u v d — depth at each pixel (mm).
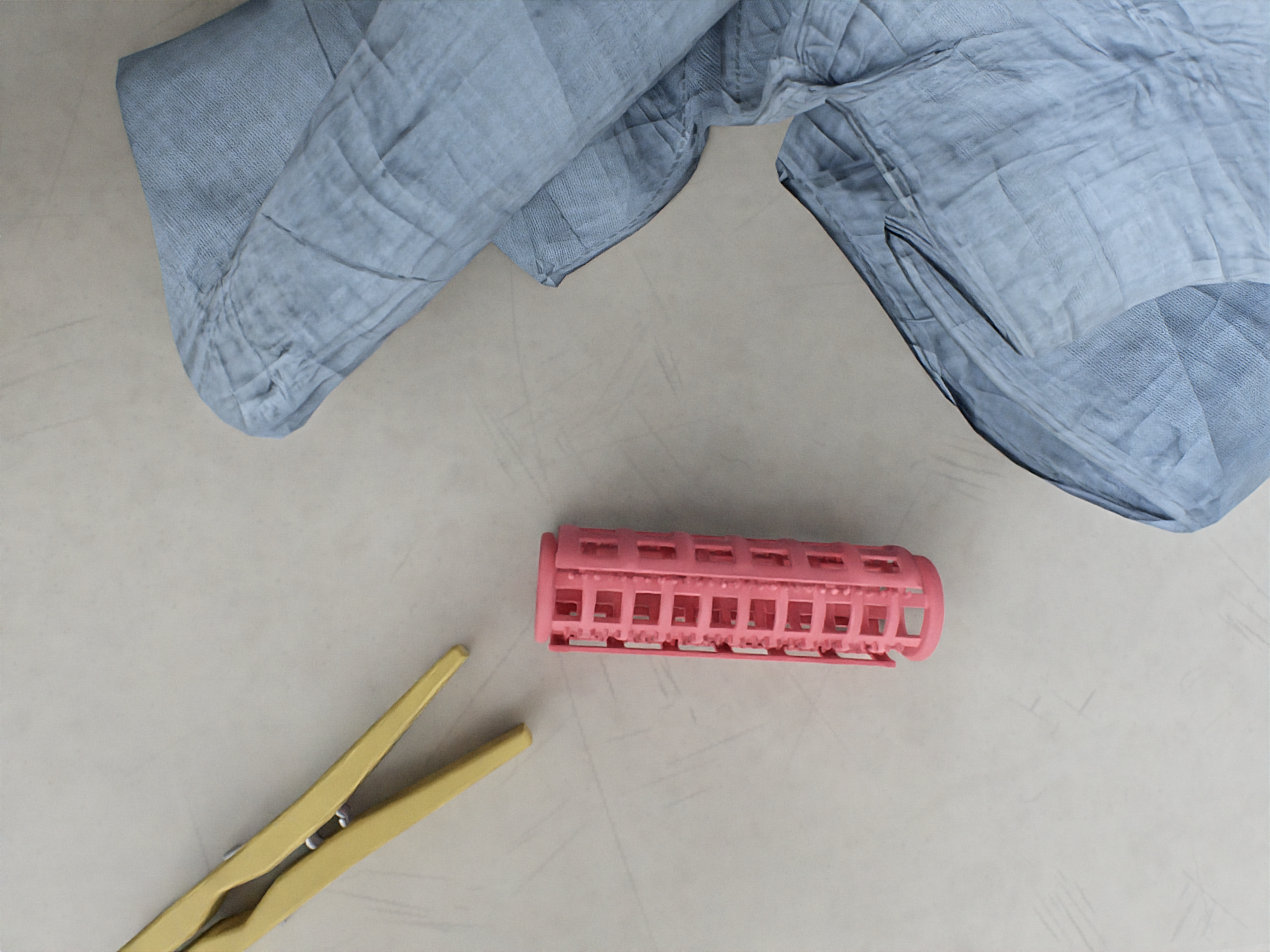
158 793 151
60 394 158
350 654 159
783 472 174
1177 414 158
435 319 169
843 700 169
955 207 138
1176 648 179
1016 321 141
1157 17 130
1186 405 159
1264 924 174
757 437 174
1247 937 173
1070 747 174
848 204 178
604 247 172
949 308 170
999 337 169
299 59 153
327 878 143
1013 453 172
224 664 156
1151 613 180
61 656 152
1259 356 160
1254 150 131
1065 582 178
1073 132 130
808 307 180
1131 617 179
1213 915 173
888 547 161
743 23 177
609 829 160
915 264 170
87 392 159
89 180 165
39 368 159
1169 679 178
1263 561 185
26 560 154
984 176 135
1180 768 176
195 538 158
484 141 133
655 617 161
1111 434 159
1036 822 171
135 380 161
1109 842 172
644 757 163
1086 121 130
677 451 172
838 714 169
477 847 157
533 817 159
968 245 137
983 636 174
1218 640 181
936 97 148
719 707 166
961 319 169
